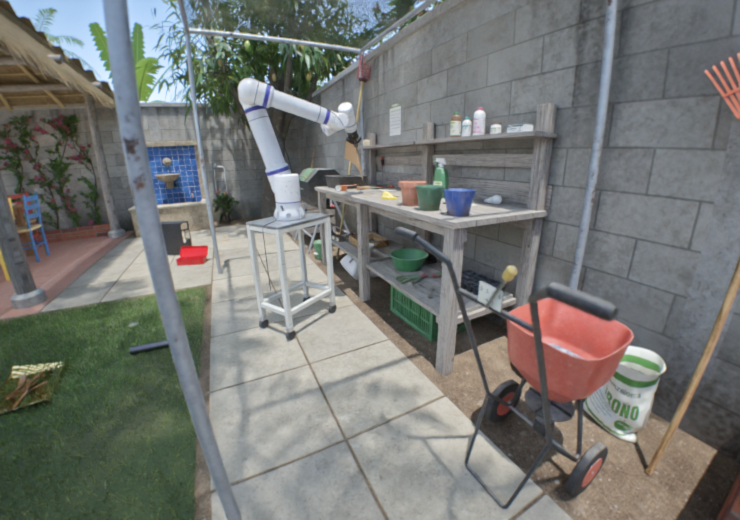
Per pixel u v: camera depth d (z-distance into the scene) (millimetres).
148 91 5799
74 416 1252
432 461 1120
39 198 4381
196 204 5095
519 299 1801
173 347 675
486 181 1984
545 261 1703
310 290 2690
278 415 1343
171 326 660
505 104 1773
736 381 982
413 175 2729
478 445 1180
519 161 1718
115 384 1491
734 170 927
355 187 2920
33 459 1028
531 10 1504
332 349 1841
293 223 1799
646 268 1244
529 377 976
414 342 1912
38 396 1357
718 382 1036
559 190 1563
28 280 2309
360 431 1263
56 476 976
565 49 1395
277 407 1390
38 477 961
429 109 2414
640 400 1091
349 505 963
